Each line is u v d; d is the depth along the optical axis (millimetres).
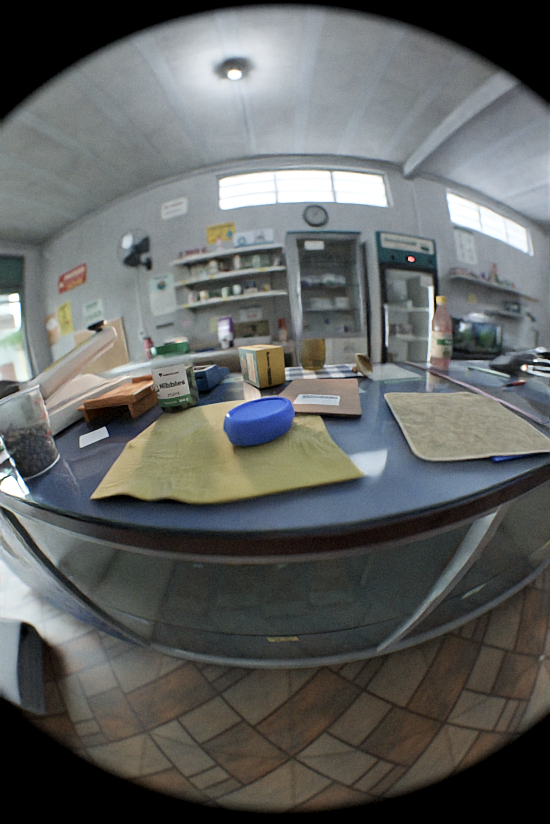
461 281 1944
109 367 2244
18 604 377
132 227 1688
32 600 458
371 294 1734
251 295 1850
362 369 524
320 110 797
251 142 1205
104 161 847
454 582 228
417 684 324
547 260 1610
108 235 1681
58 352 2136
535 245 1563
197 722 244
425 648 452
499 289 1888
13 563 326
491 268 1836
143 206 1604
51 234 1448
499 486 148
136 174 1240
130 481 205
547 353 367
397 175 1511
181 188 1571
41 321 1906
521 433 202
